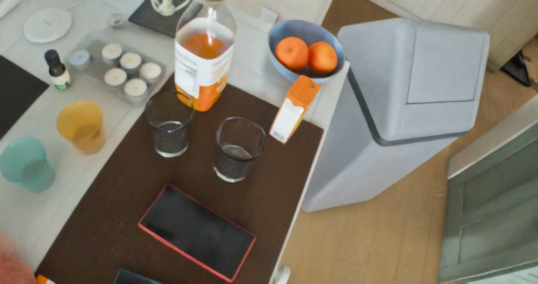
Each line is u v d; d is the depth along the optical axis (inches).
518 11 72.65
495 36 80.94
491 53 85.34
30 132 17.22
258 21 27.29
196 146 19.87
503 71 92.40
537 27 73.16
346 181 39.90
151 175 18.15
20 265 12.62
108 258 15.21
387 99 29.24
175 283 15.58
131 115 19.78
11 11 21.11
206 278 16.14
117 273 14.98
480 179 52.83
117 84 19.84
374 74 30.74
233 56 24.50
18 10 21.35
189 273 16.05
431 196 59.45
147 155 18.70
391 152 34.20
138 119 19.69
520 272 35.59
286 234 18.56
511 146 47.73
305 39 25.56
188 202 17.56
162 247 16.33
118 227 16.17
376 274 48.78
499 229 42.76
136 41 22.83
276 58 22.33
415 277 50.08
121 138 18.83
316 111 23.91
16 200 15.11
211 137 20.47
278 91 23.91
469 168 57.12
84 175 17.06
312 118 23.48
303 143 22.08
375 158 34.58
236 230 17.50
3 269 13.04
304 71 24.95
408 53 27.42
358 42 32.74
